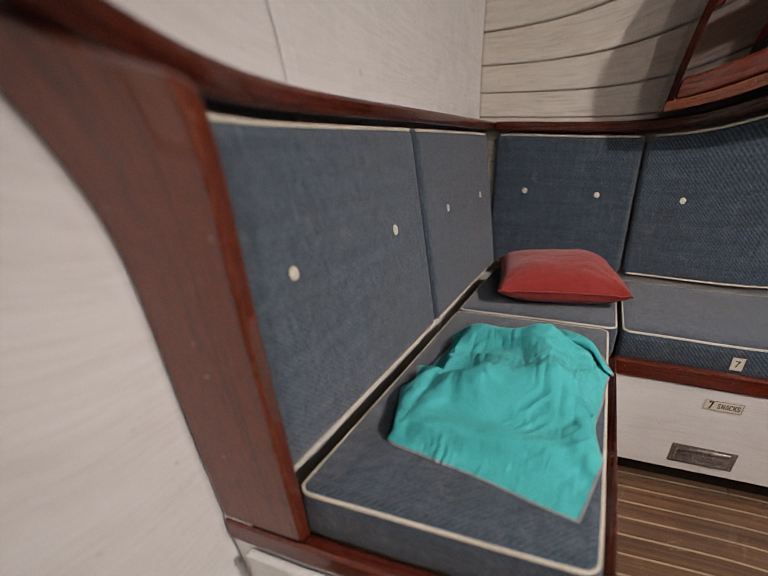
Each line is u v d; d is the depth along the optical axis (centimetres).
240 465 55.0
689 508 116.1
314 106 55.4
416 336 96.8
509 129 140.7
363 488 59.6
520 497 58.0
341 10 69.6
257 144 48.4
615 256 146.9
